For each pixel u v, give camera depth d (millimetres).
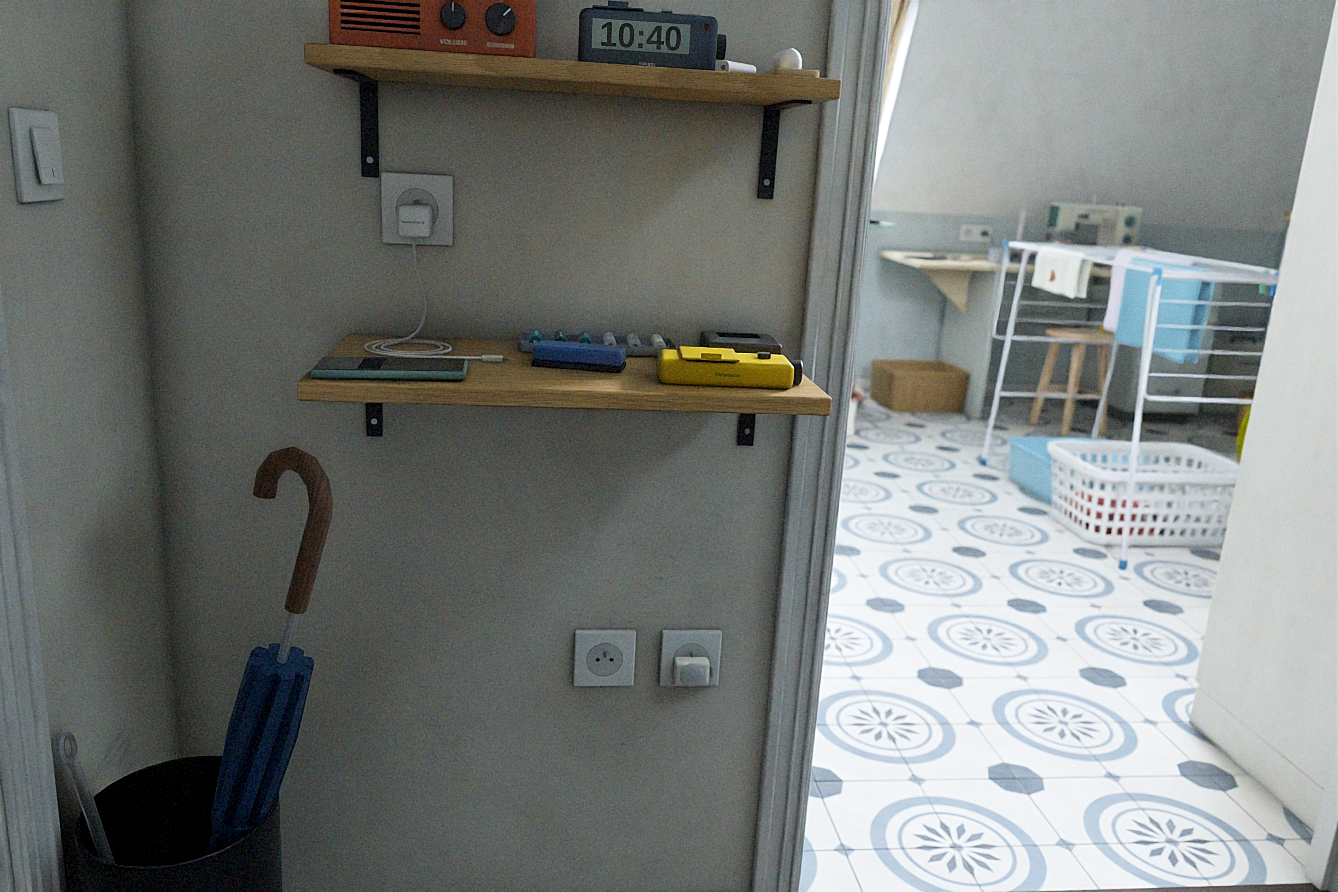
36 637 954
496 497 1347
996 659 2509
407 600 1371
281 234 1232
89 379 1082
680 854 1522
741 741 1483
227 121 1193
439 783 1448
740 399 1058
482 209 1250
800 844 1531
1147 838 1850
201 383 1267
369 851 1464
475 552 1364
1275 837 1875
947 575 3023
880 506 3616
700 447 1360
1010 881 1715
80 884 1018
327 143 1211
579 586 1393
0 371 880
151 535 1267
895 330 5459
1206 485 3298
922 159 5116
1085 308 5465
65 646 1042
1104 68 4883
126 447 1183
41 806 983
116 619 1168
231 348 1260
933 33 4713
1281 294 2014
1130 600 2917
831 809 1882
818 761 2032
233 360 1264
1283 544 1991
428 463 1325
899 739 2128
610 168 1254
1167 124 5095
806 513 1393
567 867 1507
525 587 1385
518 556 1372
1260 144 5205
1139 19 4744
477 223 1254
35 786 970
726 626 1433
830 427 1364
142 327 1222
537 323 1294
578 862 1506
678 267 1295
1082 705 2311
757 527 1399
